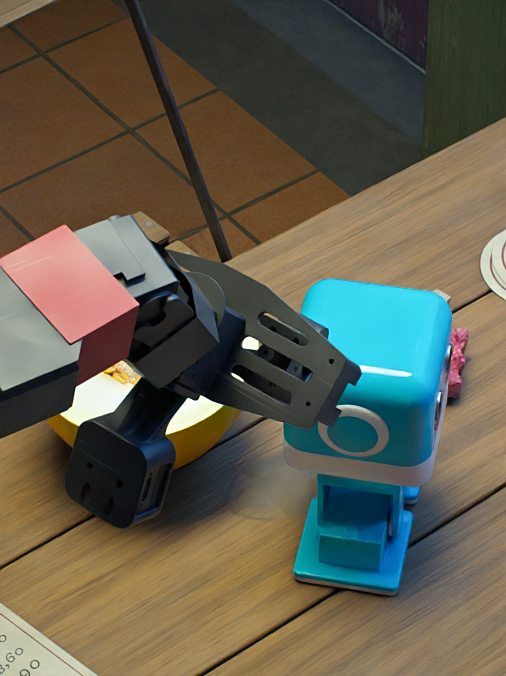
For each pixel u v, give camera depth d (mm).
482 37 2275
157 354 928
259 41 2965
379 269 1480
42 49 2961
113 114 2843
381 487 1237
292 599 1256
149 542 1292
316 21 2999
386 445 1191
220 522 1303
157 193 2713
